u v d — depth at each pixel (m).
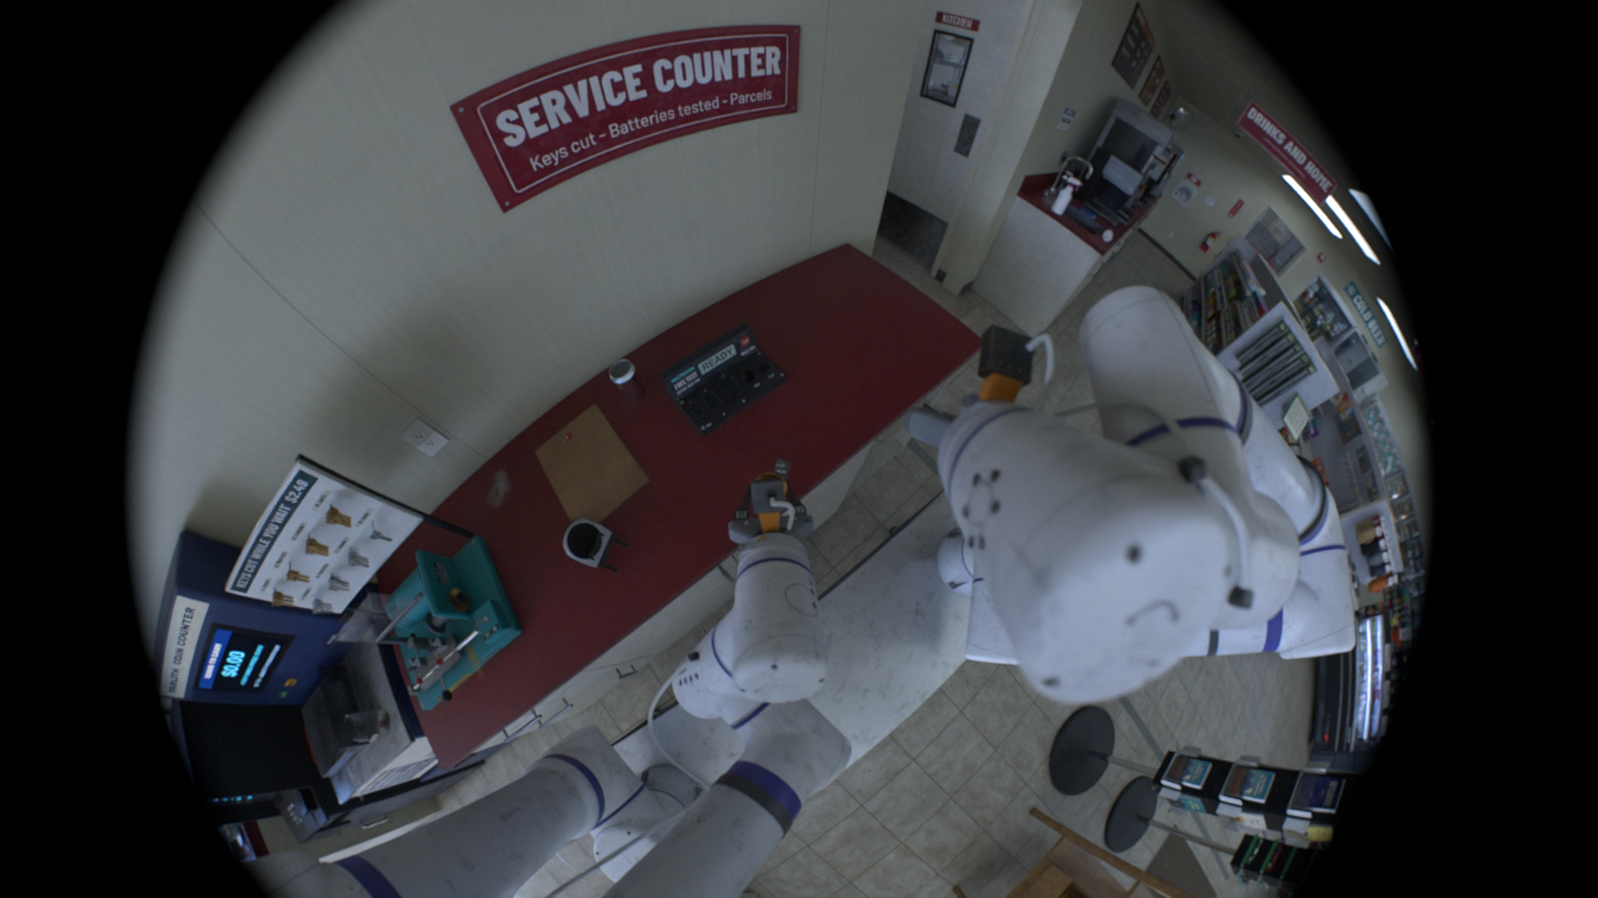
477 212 0.383
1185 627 0.074
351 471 0.470
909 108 1.518
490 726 0.554
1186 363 0.131
